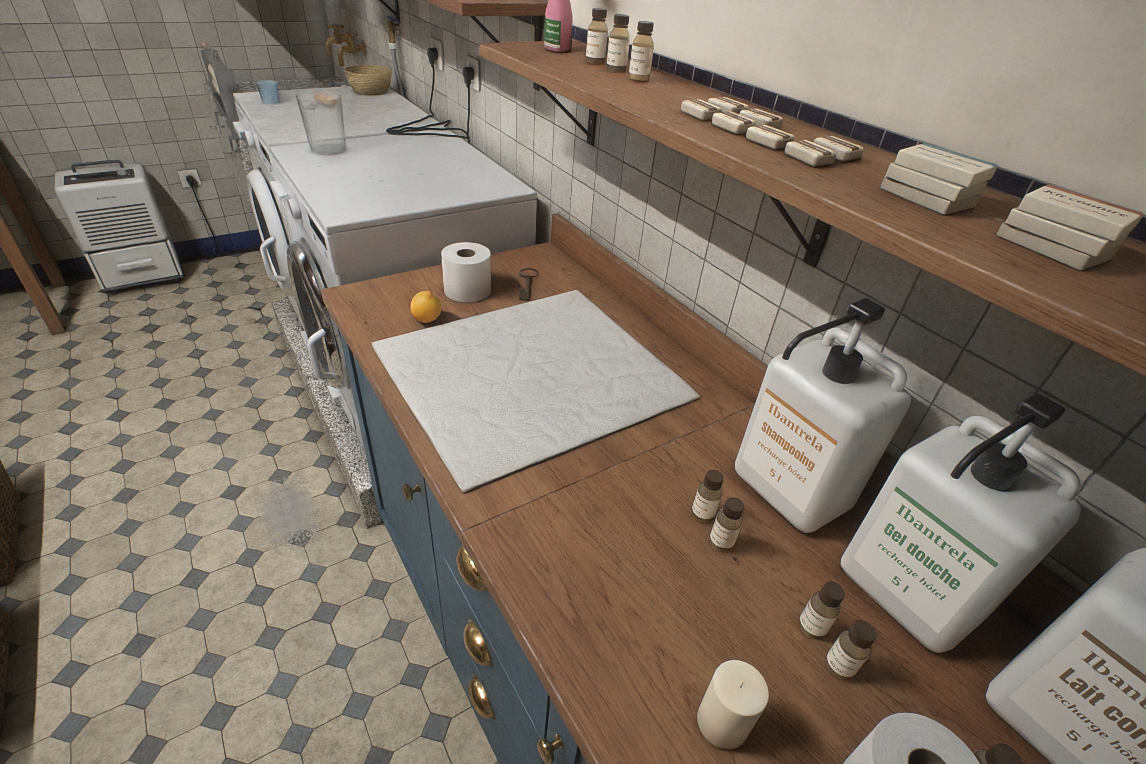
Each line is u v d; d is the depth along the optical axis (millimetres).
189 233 3164
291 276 1847
